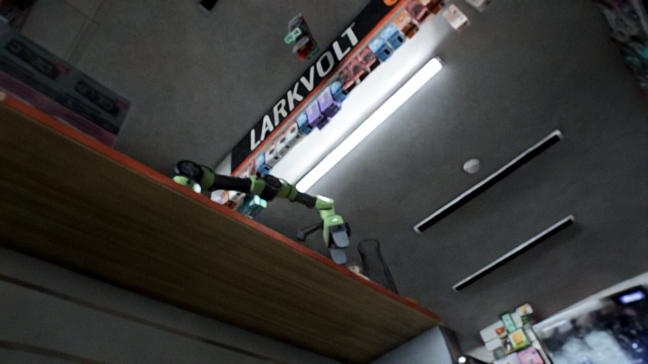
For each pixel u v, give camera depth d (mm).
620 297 3480
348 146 2498
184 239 710
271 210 2856
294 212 2895
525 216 3214
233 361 856
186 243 718
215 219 686
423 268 3533
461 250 3418
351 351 1066
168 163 3064
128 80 2597
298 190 1216
